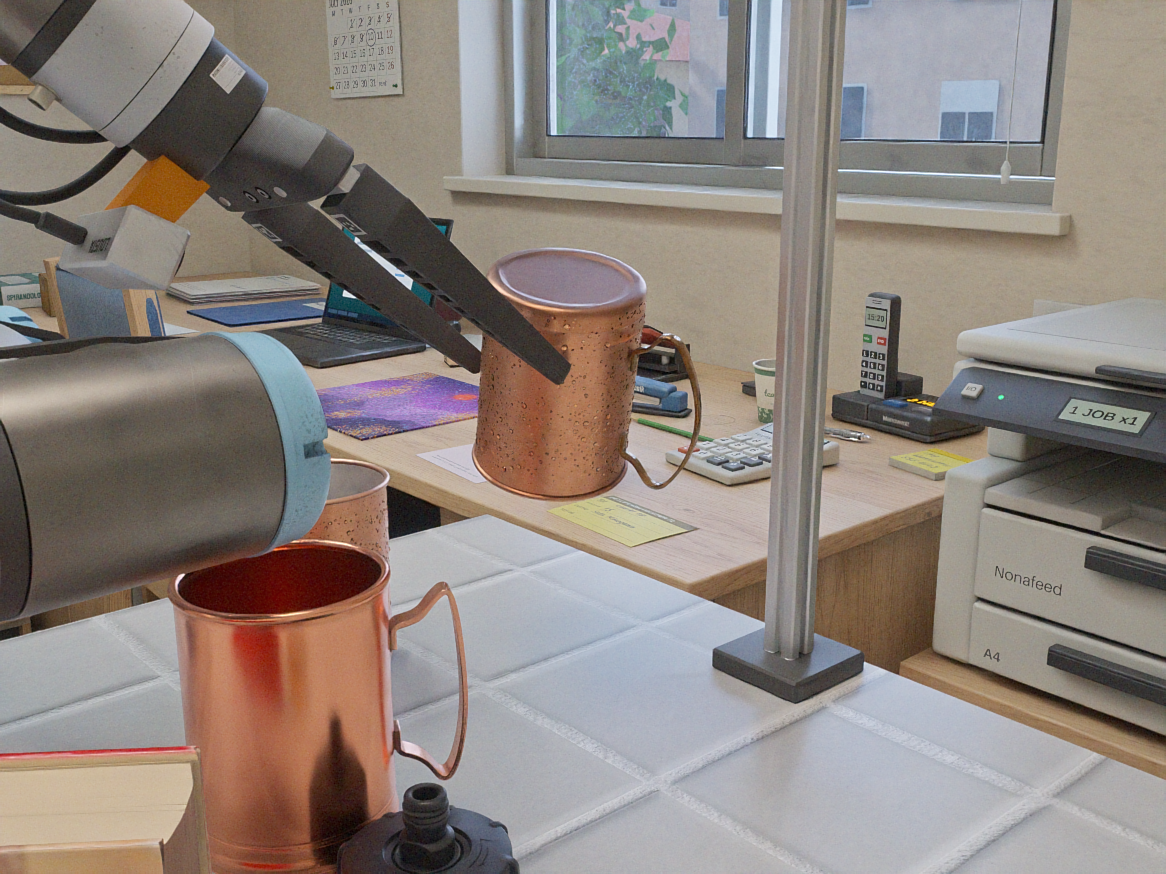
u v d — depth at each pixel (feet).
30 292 8.646
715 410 5.641
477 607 2.467
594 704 2.059
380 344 6.988
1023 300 5.301
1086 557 3.666
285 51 9.747
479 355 2.085
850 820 1.719
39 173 9.528
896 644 4.427
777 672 2.090
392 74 8.618
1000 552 3.938
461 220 8.331
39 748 1.913
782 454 2.073
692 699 2.077
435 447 5.001
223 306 8.752
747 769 1.853
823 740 1.940
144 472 1.138
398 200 1.622
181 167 1.612
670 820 1.719
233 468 1.201
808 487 2.091
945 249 5.548
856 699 2.077
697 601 2.499
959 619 4.146
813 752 1.903
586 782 1.817
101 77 1.506
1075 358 3.676
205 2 10.131
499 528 2.943
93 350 1.212
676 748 1.915
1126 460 4.314
